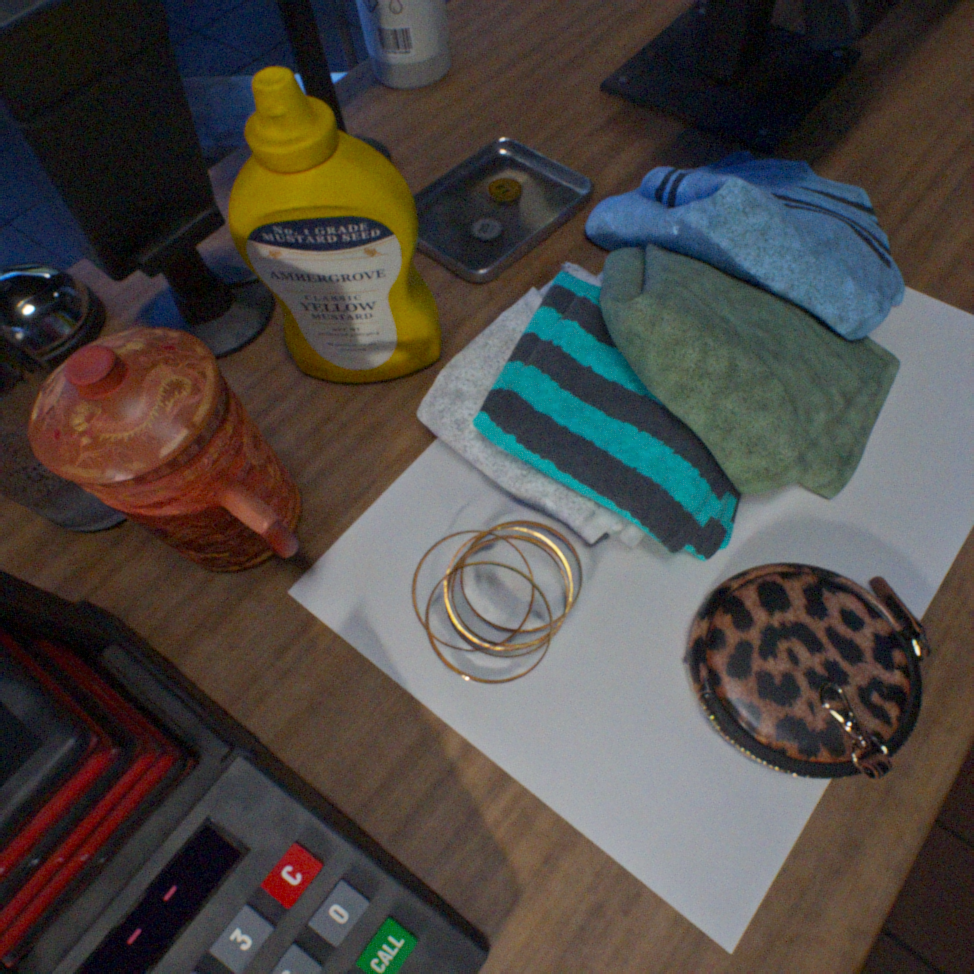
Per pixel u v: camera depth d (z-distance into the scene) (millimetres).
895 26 584
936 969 998
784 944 285
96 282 498
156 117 332
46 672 261
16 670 242
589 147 533
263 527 290
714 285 372
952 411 400
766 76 549
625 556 370
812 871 297
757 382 341
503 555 375
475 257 480
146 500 287
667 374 340
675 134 534
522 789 320
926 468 383
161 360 279
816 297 383
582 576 357
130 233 378
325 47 2238
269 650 359
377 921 276
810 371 365
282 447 419
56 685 257
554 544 376
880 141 516
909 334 428
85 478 267
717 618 332
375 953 267
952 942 1009
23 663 248
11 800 219
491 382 388
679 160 519
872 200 486
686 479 349
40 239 1882
